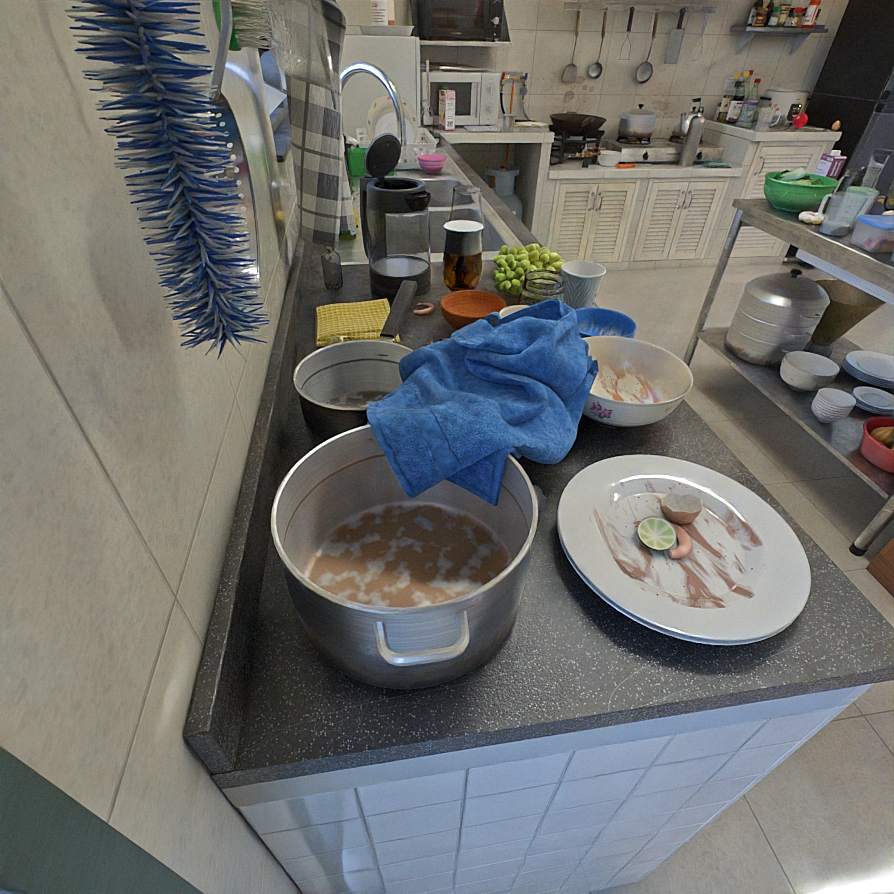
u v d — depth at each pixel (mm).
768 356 2076
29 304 222
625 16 3184
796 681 440
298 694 424
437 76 2902
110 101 182
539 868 771
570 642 465
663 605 468
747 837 1057
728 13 3255
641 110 3256
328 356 716
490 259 1253
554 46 3226
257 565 491
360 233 1389
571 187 3213
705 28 3287
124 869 251
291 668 441
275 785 408
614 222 3403
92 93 291
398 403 585
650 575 507
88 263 272
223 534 456
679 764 540
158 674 311
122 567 280
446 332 943
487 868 716
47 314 233
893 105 3101
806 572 495
